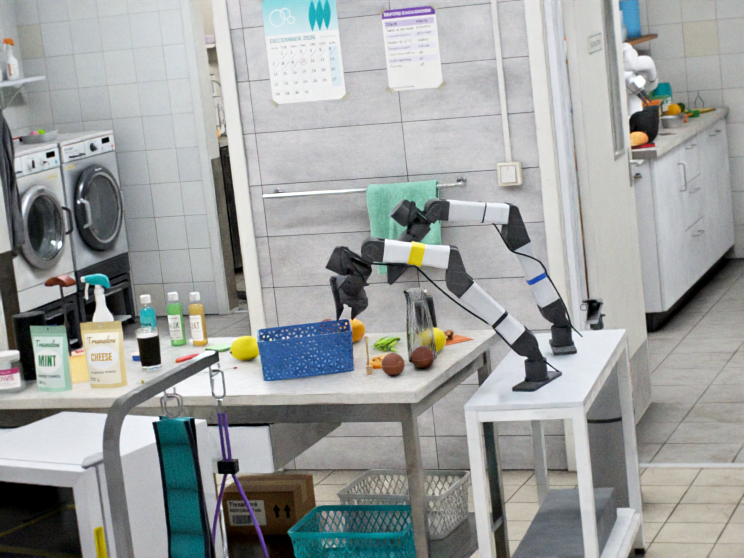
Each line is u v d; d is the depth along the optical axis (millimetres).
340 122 6864
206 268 10825
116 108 10837
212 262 10802
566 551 5113
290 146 6958
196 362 3114
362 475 5643
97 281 5859
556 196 6599
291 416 5014
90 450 4349
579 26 6659
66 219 10205
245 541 5569
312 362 5297
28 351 5473
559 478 6710
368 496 5425
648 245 8941
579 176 6694
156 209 10871
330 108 6868
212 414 5104
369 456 7091
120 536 2870
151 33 10656
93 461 4202
